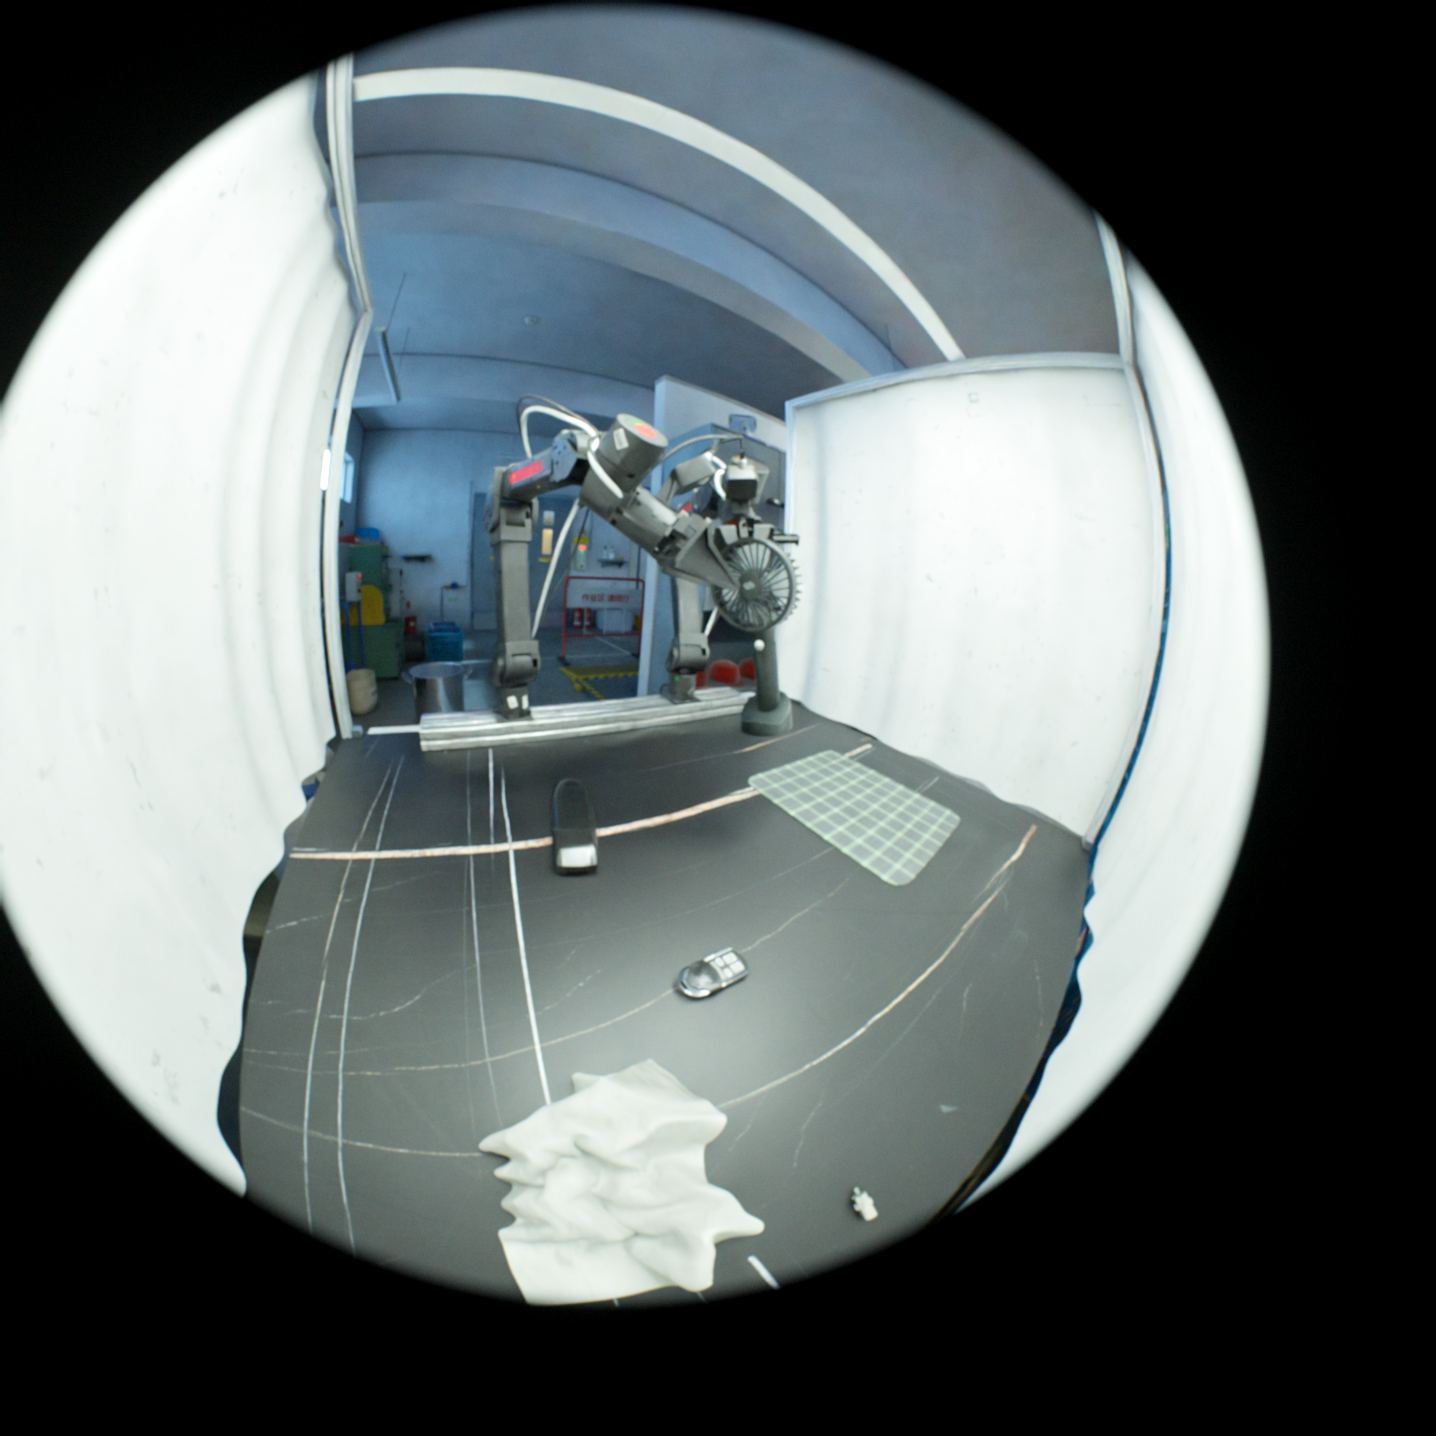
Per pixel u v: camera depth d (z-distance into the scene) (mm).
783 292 1387
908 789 514
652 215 999
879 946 239
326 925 234
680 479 384
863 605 773
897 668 687
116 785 81
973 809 421
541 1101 127
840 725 815
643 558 6760
